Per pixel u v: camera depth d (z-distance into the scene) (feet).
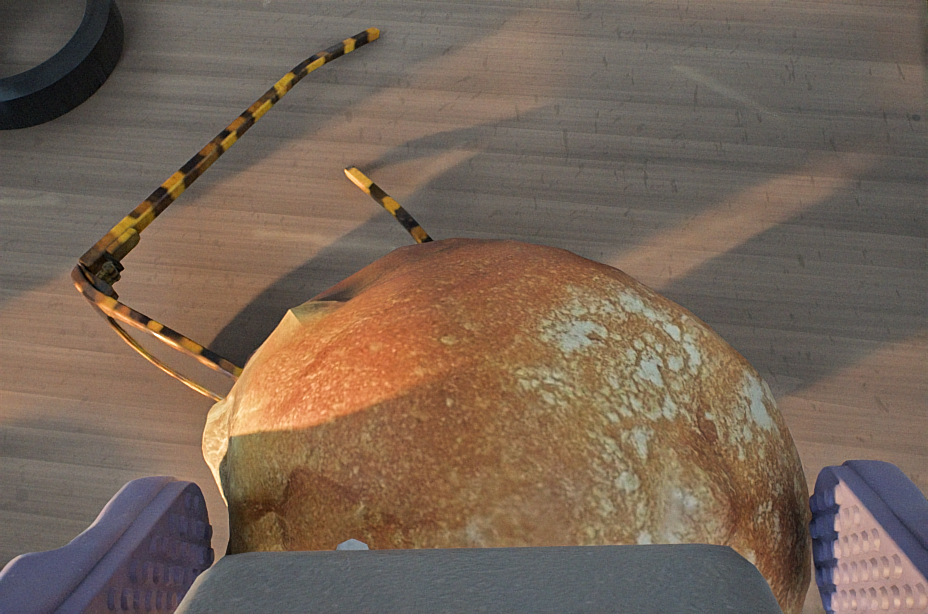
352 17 1.127
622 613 0.175
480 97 1.070
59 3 1.165
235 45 1.121
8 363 0.975
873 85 1.044
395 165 1.041
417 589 0.187
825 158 1.011
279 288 0.990
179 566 0.550
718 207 0.996
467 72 1.085
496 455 0.514
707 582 0.185
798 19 1.086
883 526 0.476
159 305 0.991
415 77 1.087
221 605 0.184
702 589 0.182
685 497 0.525
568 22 1.104
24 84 1.049
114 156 1.069
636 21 1.099
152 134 1.078
